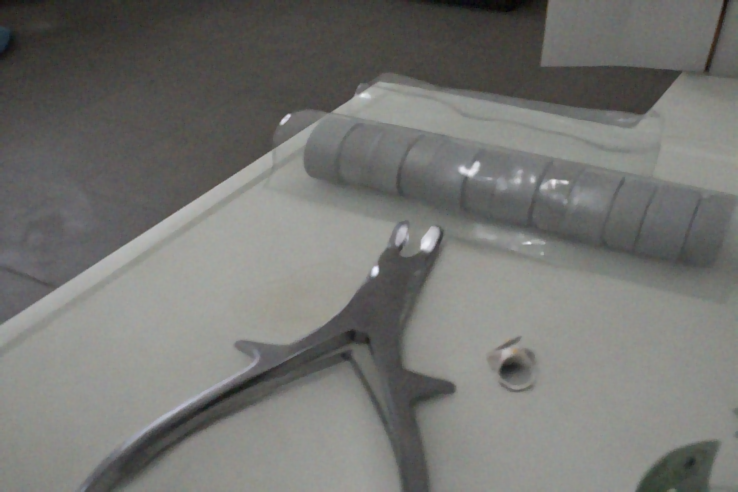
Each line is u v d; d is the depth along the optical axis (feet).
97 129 7.725
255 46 9.382
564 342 1.372
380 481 1.142
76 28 9.941
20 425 1.237
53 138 7.587
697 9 2.120
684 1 2.114
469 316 1.430
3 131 7.718
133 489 1.137
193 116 7.923
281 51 9.247
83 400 1.278
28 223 6.415
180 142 7.487
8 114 8.016
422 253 1.529
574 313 1.433
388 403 1.228
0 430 1.229
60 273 5.872
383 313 1.384
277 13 10.278
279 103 8.134
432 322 1.418
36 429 1.230
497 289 1.491
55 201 6.677
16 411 1.260
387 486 1.135
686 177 1.808
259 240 1.630
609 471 1.151
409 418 1.185
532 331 1.396
